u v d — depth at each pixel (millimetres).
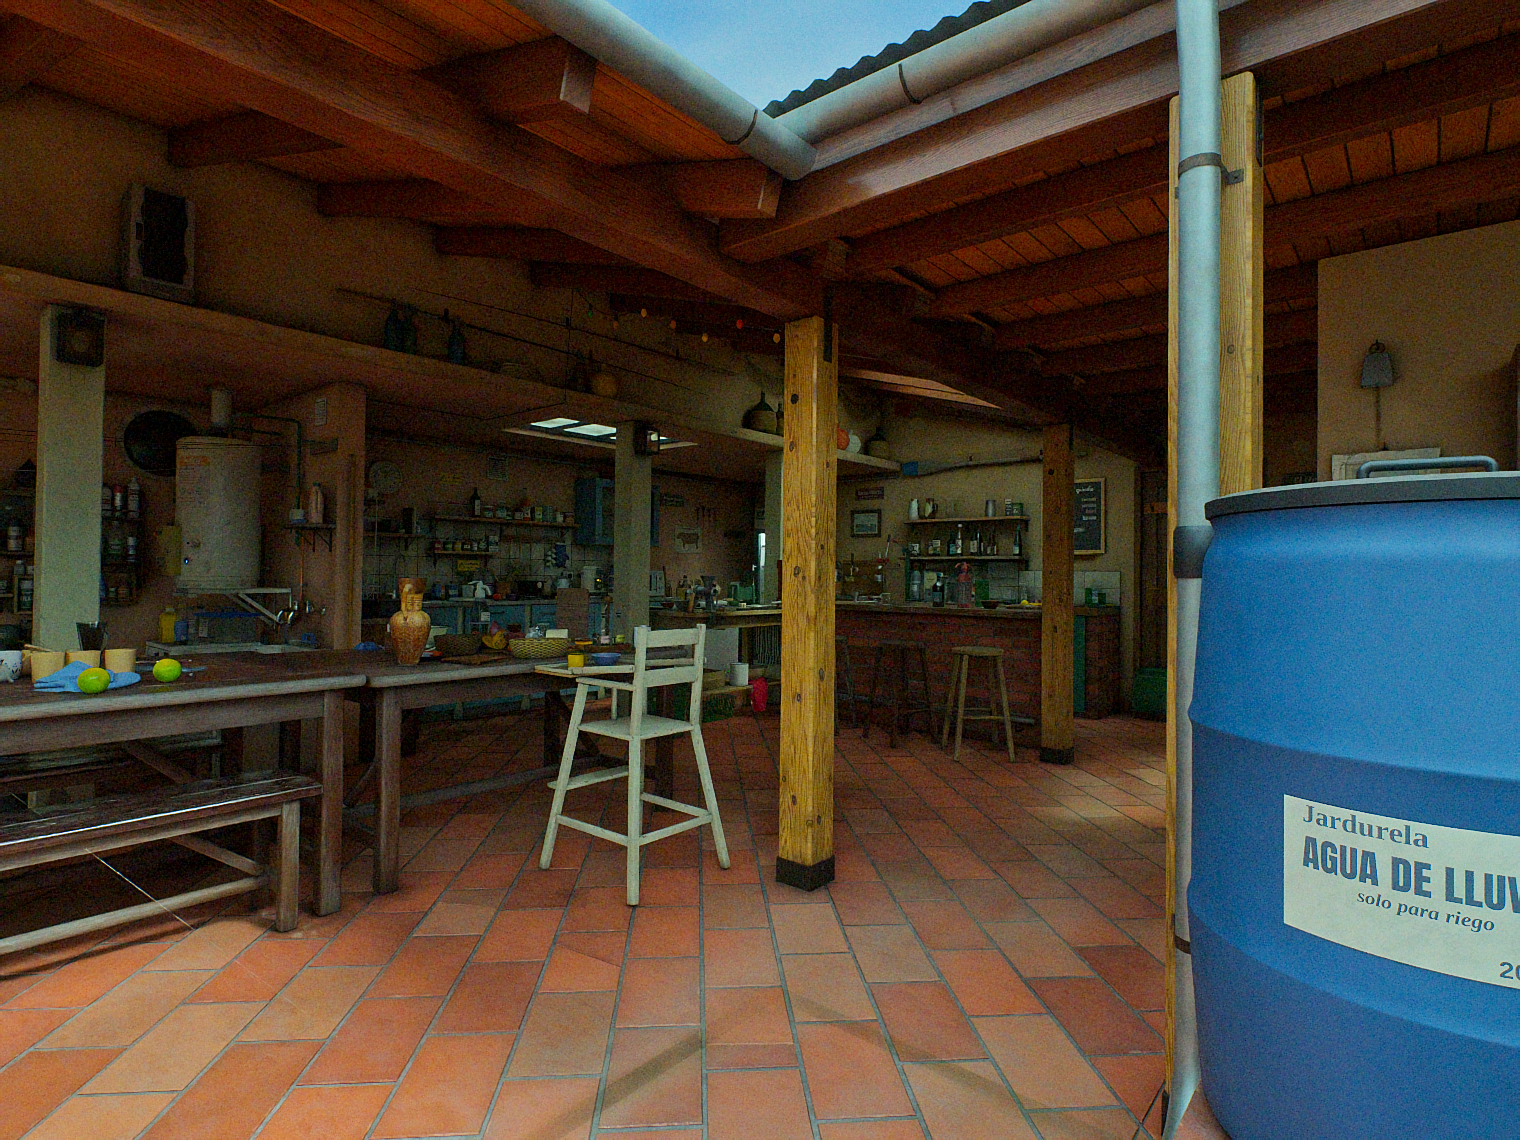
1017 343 3957
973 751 5197
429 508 6499
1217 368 1515
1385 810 909
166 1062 1839
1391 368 2682
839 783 4362
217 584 4641
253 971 2258
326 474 4678
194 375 4503
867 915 2678
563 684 3383
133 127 3595
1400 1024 891
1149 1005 2137
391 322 4330
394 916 2626
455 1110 1688
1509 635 857
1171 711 1639
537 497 7282
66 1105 1689
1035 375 4987
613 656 3261
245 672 2687
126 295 3386
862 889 2898
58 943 2410
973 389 4056
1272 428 6168
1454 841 868
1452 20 1431
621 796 4057
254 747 4264
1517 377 2295
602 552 7840
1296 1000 975
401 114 1741
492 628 3751
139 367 4337
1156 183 2327
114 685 2295
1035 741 5293
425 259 4636
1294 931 984
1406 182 2473
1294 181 2537
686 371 6254
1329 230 2615
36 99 3346
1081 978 2275
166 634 4604
